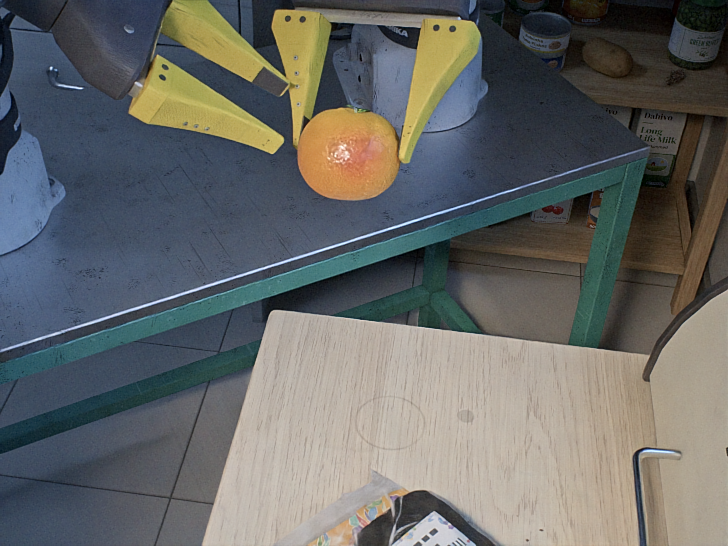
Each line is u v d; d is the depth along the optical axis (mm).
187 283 1099
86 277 1099
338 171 661
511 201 1255
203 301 1110
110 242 1142
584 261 2045
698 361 845
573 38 1949
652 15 2028
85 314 1059
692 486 785
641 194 2191
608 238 1399
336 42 1478
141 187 1216
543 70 1445
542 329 2057
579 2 1963
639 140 1328
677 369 871
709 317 859
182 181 1227
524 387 931
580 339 1528
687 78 1860
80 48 587
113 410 1707
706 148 2250
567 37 1819
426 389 925
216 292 1109
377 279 2145
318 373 934
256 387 919
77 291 1083
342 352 954
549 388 932
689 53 1857
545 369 949
